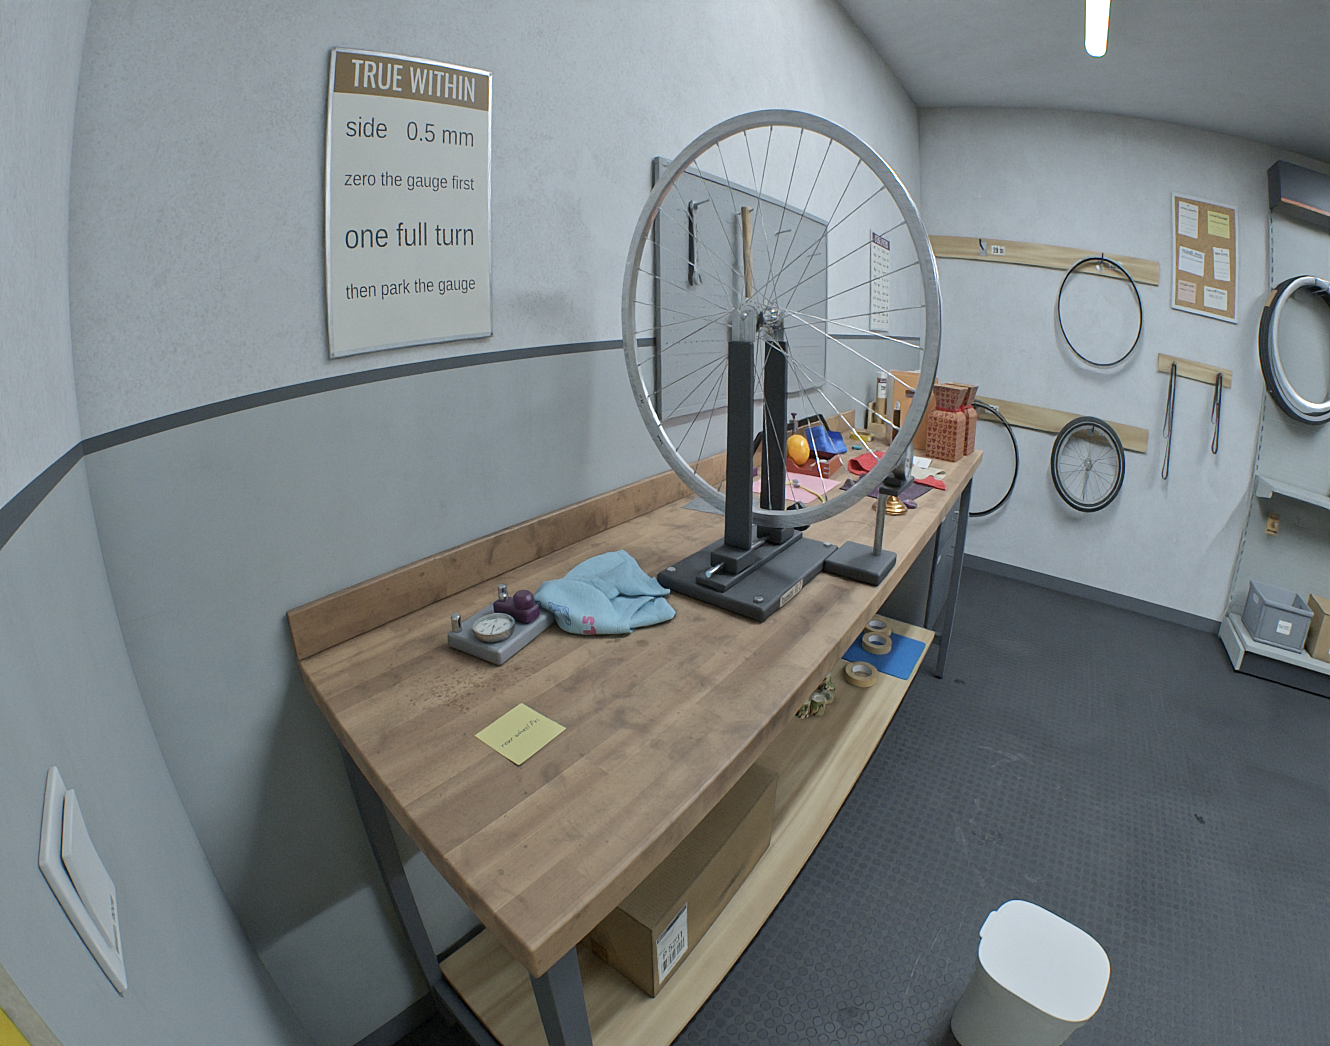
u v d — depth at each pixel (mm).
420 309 841
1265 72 975
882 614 2560
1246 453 2005
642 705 695
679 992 985
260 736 720
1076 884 1234
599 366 1198
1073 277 2563
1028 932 898
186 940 315
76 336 424
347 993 865
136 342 499
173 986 225
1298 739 1349
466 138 830
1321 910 680
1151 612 2586
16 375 210
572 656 799
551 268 1048
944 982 1086
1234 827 1156
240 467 657
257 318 638
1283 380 1636
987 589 3102
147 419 531
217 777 659
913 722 2073
